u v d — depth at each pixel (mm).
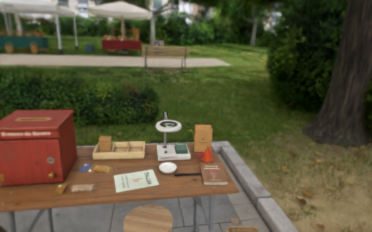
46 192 1095
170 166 1357
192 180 1241
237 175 2612
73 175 1234
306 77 4136
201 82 6937
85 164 1336
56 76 3384
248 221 2030
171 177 1260
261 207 2083
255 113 4389
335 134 3095
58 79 3311
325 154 2852
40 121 1136
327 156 2798
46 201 1038
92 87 3488
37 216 1325
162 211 1474
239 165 2692
